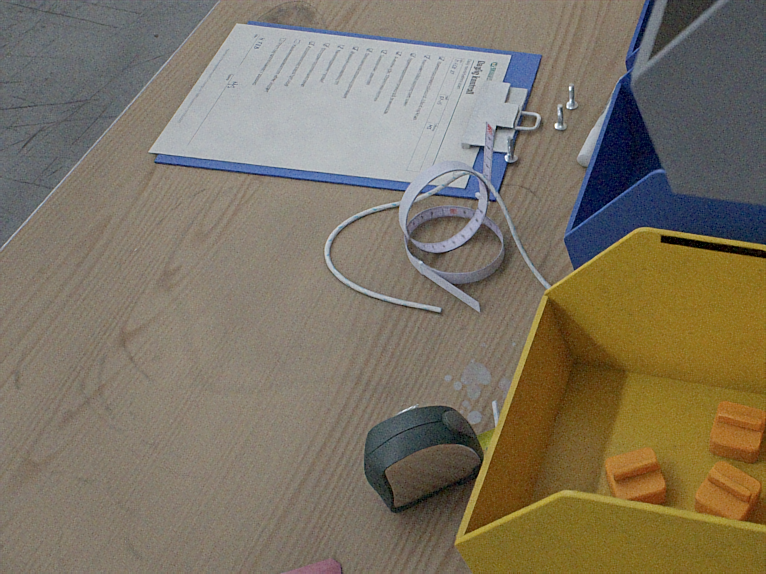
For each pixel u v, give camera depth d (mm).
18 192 2166
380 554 702
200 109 997
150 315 833
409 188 828
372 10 1126
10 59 2452
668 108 260
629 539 402
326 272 870
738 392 564
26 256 870
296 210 918
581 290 523
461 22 1119
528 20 1127
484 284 867
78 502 723
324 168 949
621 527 396
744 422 526
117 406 775
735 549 391
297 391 788
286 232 899
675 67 250
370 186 939
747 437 527
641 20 702
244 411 775
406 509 724
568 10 1143
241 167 948
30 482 732
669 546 400
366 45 1077
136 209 911
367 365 806
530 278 874
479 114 1000
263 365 803
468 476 730
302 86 1027
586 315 539
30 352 806
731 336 529
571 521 400
